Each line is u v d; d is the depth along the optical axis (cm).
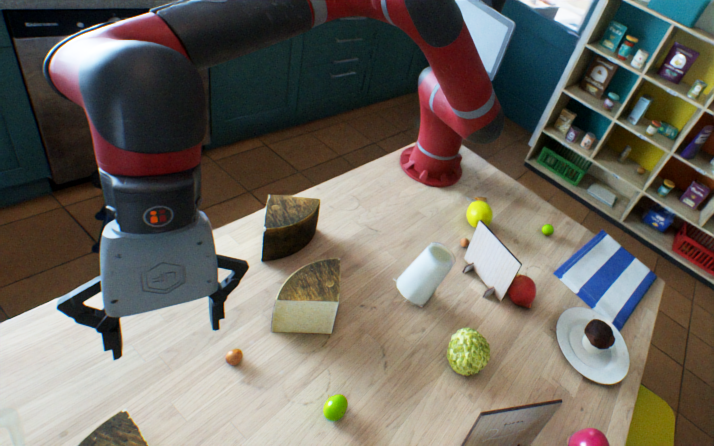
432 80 102.9
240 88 211.5
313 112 274.2
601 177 341.8
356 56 269.9
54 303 65.4
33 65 138.4
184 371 64.4
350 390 71.0
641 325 109.6
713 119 285.5
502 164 323.4
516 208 131.2
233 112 216.1
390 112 324.5
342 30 246.0
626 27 272.9
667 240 305.9
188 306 72.2
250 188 212.4
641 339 105.5
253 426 62.1
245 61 205.2
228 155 225.2
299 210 85.9
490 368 83.8
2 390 55.3
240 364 68.0
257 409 64.0
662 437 113.8
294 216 84.1
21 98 141.5
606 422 83.6
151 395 60.6
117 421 49.7
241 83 210.3
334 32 241.7
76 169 167.3
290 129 262.5
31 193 165.6
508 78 380.6
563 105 323.2
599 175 342.0
